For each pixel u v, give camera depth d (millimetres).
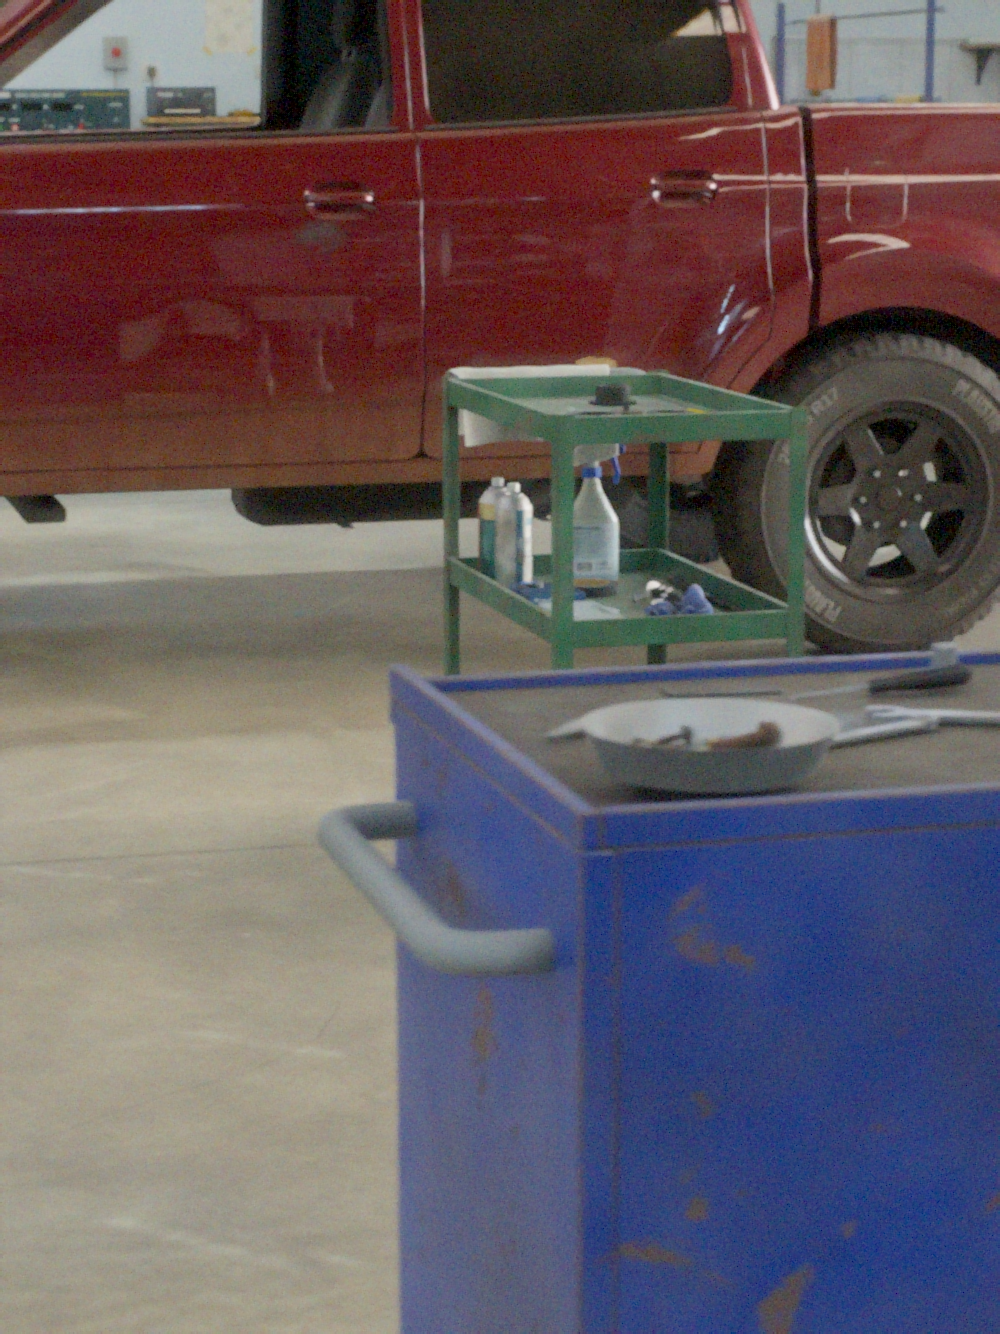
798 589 4918
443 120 6987
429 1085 1991
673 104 7368
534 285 6803
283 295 6662
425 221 6718
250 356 6671
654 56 13853
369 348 6731
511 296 6792
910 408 7118
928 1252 1713
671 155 6874
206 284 6621
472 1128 1881
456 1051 1912
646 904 1632
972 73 14265
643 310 6887
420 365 6766
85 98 13015
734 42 6969
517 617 5066
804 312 6979
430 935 1686
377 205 6683
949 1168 1707
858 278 7005
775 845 1646
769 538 7060
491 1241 1847
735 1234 1680
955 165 7080
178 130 8236
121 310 6590
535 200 6775
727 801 1638
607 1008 1637
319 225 6661
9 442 6611
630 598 5303
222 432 6710
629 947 1634
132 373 6621
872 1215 1700
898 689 2034
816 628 7135
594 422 4785
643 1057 1648
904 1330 1718
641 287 6876
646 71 13858
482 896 1828
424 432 6823
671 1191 1666
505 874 1772
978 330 7262
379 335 6731
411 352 6756
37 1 6597
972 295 7105
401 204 6696
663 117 6918
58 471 6663
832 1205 1693
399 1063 2077
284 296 6663
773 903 1651
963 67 14249
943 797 1666
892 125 7032
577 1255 1660
